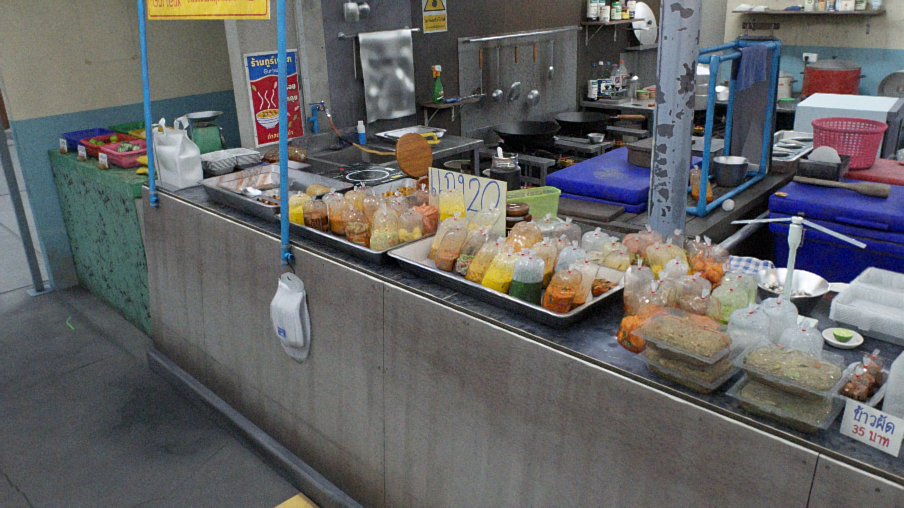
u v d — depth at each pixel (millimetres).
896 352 1578
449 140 4081
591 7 5281
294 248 2435
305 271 2409
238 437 2932
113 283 4068
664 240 2314
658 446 1515
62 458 2871
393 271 2155
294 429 2646
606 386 1588
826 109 4643
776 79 3140
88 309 4260
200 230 2941
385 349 2156
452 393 1967
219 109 5065
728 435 1394
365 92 3984
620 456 1591
